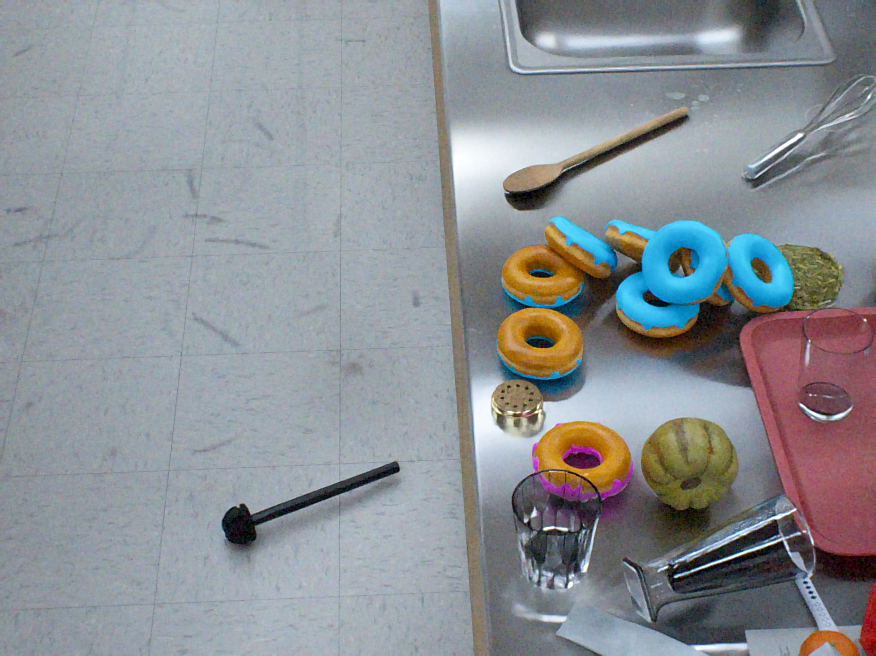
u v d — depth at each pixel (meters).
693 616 1.616
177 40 4.121
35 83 3.984
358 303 3.376
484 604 1.653
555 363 1.843
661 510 1.718
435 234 3.540
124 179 3.696
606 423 1.813
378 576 2.846
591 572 1.658
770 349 1.894
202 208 3.615
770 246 1.937
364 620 2.776
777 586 1.642
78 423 3.127
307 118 3.865
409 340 3.292
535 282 1.932
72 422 3.129
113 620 2.780
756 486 1.742
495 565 1.665
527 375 1.853
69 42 4.119
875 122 2.231
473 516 2.422
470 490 2.500
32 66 4.040
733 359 1.887
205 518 2.947
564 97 2.282
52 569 2.864
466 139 2.210
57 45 4.109
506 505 1.725
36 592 2.826
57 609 2.799
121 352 3.273
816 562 1.665
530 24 2.698
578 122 2.237
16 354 3.271
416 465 3.039
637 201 2.107
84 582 2.842
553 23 2.718
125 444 3.085
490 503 1.727
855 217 2.078
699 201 2.106
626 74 2.323
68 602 2.810
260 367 3.237
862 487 1.735
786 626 1.606
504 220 2.080
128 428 3.116
